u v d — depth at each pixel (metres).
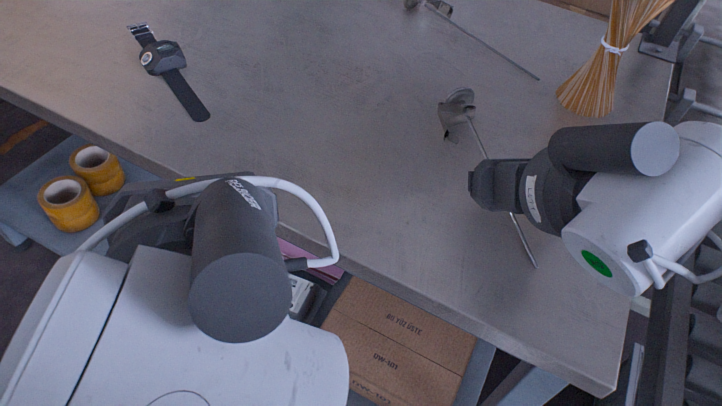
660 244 0.313
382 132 0.648
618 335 0.492
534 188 0.429
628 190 0.329
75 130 0.626
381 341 1.023
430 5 0.830
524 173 0.451
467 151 0.640
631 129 0.308
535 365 0.493
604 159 0.329
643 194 0.322
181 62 0.687
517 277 0.524
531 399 0.586
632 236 0.313
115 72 0.675
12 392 0.150
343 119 0.657
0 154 1.620
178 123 0.624
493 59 0.777
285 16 0.802
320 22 0.800
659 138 0.304
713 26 1.322
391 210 0.566
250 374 0.182
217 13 0.789
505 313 0.496
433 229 0.555
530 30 0.842
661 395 0.673
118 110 0.629
